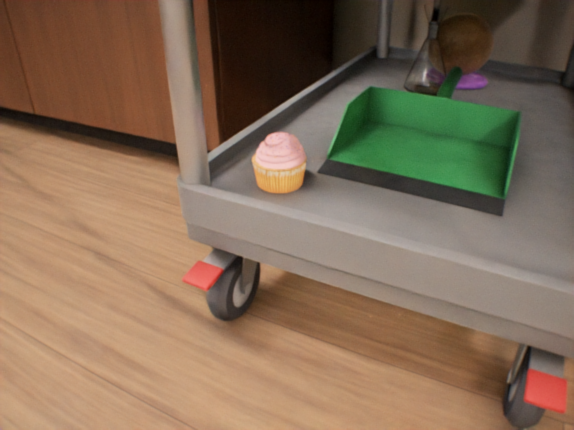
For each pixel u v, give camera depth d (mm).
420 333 583
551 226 455
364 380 523
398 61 1014
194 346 568
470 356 548
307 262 470
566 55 980
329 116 715
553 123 704
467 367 533
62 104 1016
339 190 520
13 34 980
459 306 399
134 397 502
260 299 641
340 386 517
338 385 518
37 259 715
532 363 402
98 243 753
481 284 375
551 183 533
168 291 655
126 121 943
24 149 1087
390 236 407
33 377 520
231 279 552
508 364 534
